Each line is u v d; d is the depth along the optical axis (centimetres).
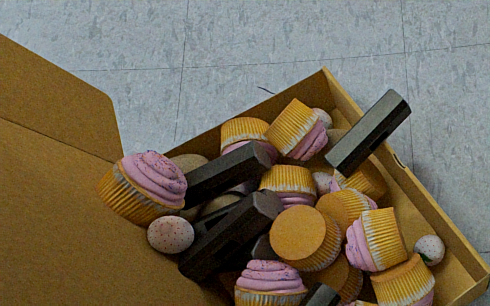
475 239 51.4
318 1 66.1
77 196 38.6
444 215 44.7
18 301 27.9
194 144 50.6
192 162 49.2
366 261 40.6
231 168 45.4
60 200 36.7
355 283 45.7
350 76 61.1
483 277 44.9
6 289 27.9
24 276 29.3
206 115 59.9
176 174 42.7
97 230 37.5
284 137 47.4
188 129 59.2
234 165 45.3
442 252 48.2
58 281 31.0
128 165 40.6
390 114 46.0
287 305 38.4
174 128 59.4
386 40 63.0
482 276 45.0
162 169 41.4
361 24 64.2
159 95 61.4
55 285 30.6
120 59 63.7
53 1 67.6
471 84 59.5
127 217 41.4
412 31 63.3
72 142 43.4
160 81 62.2
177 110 60.4
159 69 62.9
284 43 63.7
